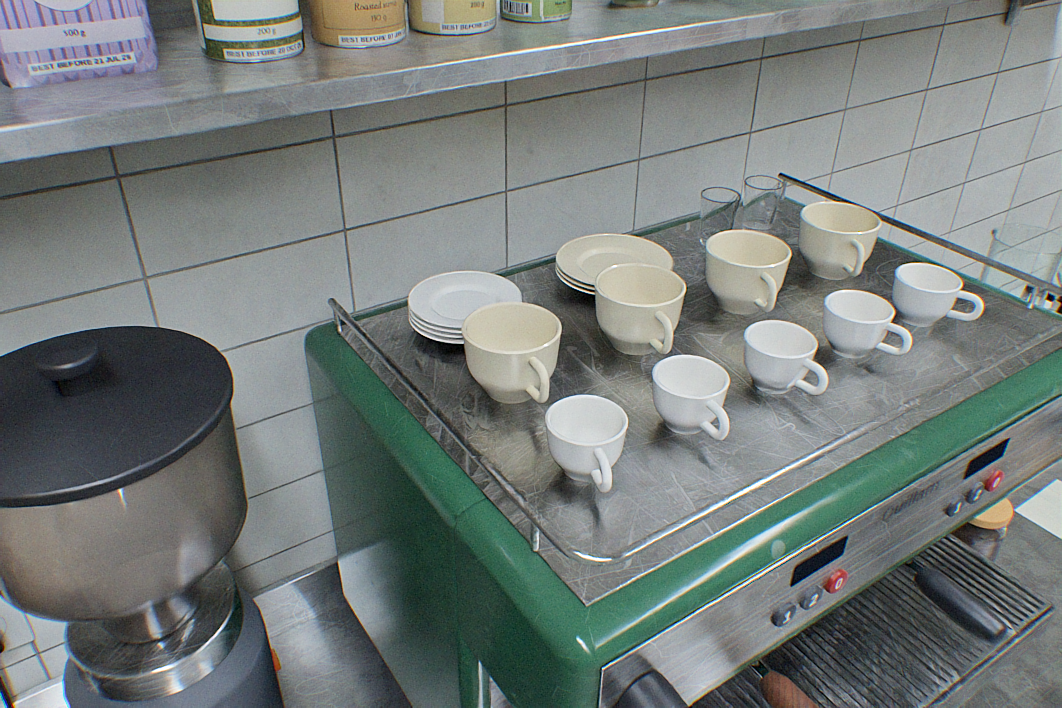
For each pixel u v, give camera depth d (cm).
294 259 87.8
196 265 82.2
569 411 66.4
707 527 61.1
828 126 127.4
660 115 107.3
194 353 59.0
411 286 97.7
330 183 86.1
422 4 68.6
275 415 95.3
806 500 63.9
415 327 81.0
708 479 65.4
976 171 158.3
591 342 81.7
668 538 56.4
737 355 80.2
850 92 126.6
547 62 67.6
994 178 163.4
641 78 102.7
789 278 93.3
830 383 76.5
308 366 84.3
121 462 49.3
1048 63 155.0
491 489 64.1
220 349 87.7
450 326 77.9
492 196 98.3
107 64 57.1
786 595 64.5
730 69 110.5
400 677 90.9
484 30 70.4
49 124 50.1
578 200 106.0
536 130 97.5
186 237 80.4
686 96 108.3
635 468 66.3
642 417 71.9
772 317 86.2
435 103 88.7
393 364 72.1
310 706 100.7
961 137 149.9
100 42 56.3
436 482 65.5
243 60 61.1
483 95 91.5
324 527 107.2
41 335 77.1
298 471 100.8
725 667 64.2
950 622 95.7
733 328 84.3
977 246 172.4
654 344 76.8
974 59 141.0
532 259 106.2
